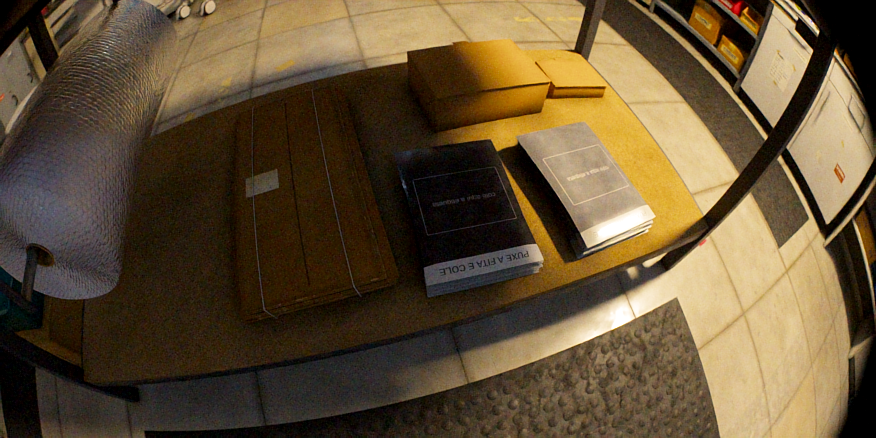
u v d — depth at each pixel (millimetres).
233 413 682
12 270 254
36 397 579
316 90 778
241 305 542
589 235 584
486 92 700
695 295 796
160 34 463
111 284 384
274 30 1483
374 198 639
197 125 817
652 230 640
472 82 702
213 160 747
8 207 185
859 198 518
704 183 994
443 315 570
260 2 1725
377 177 705
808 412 490
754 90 1168
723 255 852
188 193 703
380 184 697
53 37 1254
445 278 554
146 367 509
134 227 663
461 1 1579
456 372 739
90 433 583
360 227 594
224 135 787
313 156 674
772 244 863
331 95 765
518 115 788
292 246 579
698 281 816
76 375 454
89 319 545
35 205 215
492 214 604
